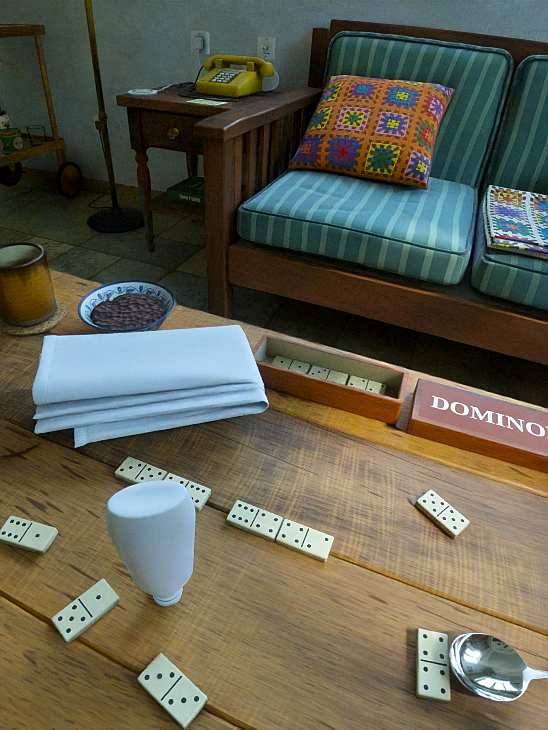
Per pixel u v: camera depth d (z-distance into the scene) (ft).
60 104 7.119
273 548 1.320
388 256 3.555
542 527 1.410
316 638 1.131
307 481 1.512
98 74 5.605
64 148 7.584
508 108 4.557
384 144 4.199
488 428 1.633
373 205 3.936
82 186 7.859
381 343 4.739
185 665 1.066
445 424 1.639
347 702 1.021
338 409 1.790
